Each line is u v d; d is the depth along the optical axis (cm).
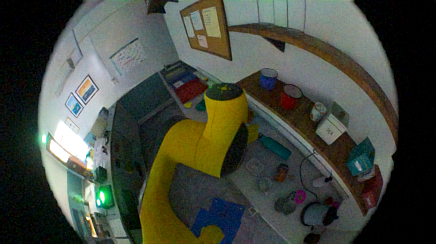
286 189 54.2
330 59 13.6
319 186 45.3
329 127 26.2
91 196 119.8
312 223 27.5
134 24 104.0
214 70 115.6
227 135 17.1
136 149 179.1
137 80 179.2
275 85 52.3
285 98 39.1
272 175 62.1
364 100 15.0
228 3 41.3
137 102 206.2
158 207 13.9
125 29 99.3
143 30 123.4
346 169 20.4
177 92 130.0
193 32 93.1
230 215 112.6
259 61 59.0
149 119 246.6
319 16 14.7
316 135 32.8
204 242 34.0
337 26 11.1
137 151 183.3
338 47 16.8
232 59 79.0
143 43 140.9
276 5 25.1
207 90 20.6
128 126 178.9
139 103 210.9
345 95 24.0
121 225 40.6
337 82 25.4
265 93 49.9
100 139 111.0
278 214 45.8
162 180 17.6
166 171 19.1
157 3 69.9
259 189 55.1
